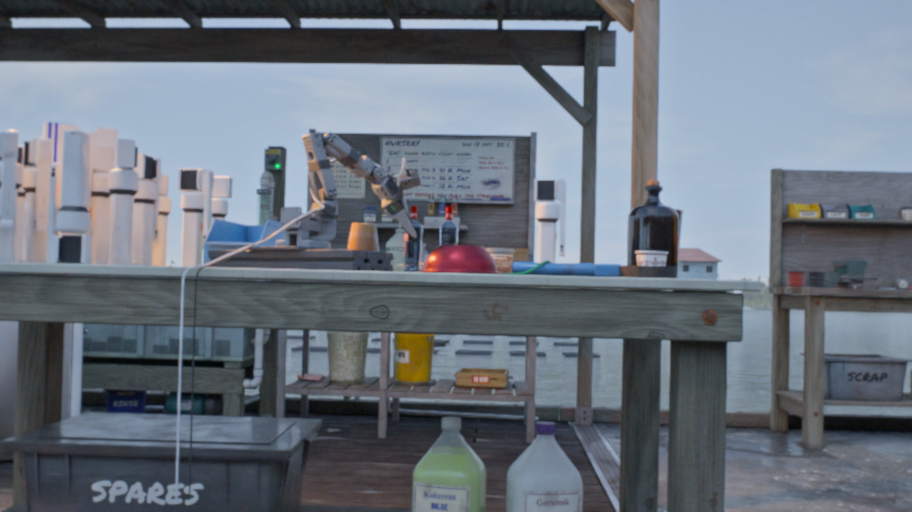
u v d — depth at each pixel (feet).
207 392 14.845
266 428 6.358
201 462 5.687
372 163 5.917
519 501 5.517
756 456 13.980
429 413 16.943
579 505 5.549
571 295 4.868
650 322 4.840
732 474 12.548
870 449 14.812
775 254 16.802
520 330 4.878
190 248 6.846
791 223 16.919
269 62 17.729
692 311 4.829
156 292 4.998
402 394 14.909
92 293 5.018
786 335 16.587
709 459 4.925
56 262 5.243
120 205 5.516
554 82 16.960
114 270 4.992
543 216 6.939
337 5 17.616
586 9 17.498
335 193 5.717
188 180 6.889
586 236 16.962
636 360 6.973
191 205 6.822
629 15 10.616
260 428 6.351
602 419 17.158
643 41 10.305
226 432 6.142
